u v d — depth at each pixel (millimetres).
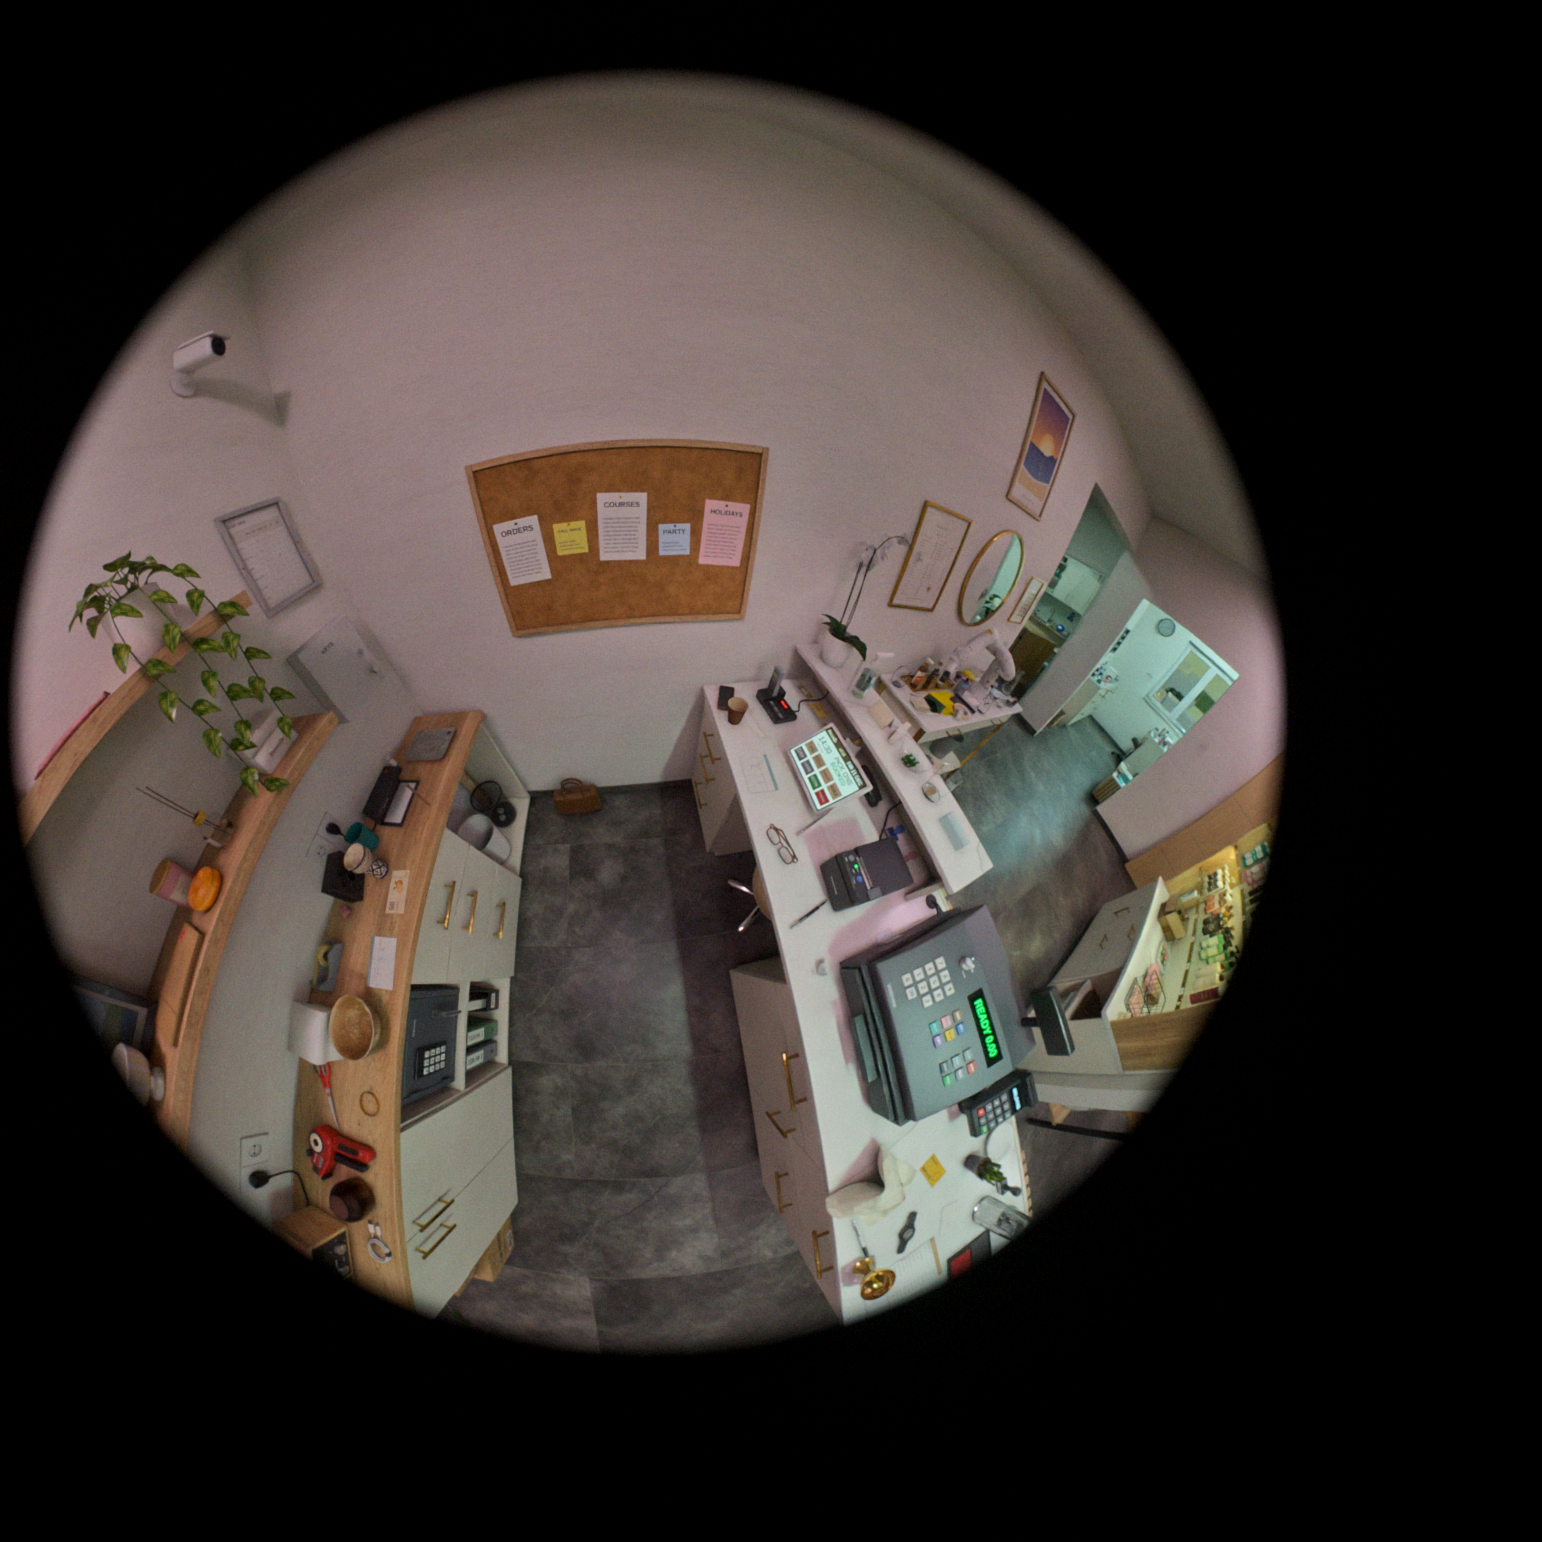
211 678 209
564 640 1058
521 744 1467
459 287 221
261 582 389
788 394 505
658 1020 948
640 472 665
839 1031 375
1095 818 1007
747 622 1071
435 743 1021
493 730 1371
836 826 763
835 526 795
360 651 770
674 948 1201
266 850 378
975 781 1667
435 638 966
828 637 967
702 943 1211
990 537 731
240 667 358
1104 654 961
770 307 325
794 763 900
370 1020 336
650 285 297
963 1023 218
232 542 271
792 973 498
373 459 483
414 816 805
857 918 563
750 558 865
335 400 314
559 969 1117
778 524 799
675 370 473
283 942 330
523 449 586
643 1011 980
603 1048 848
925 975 327
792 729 1056
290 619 513
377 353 275
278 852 414
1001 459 476
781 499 739
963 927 346
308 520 504
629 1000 1019
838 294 257
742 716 1041
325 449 399
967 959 295
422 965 541
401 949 503
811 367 437
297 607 533
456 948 713
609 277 275
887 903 572
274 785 340
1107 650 921
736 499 732
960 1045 192
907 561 856
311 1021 238
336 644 660
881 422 519
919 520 737
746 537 820
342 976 399
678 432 598
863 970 408
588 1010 979
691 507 747
